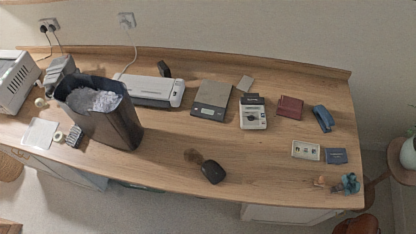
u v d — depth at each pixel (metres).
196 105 1.072
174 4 1.008
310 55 1.137
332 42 1.043
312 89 1.160
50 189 1.563
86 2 1.016
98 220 1.470
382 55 1.027
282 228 1.479
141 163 0.940
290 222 1.361
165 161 0.947
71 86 0.850
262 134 1.020
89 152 0.957
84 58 1.290
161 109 1.086
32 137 0.979
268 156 0.963
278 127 1.039
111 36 1.207
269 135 1.017
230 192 0.881
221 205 1.575
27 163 1.464
